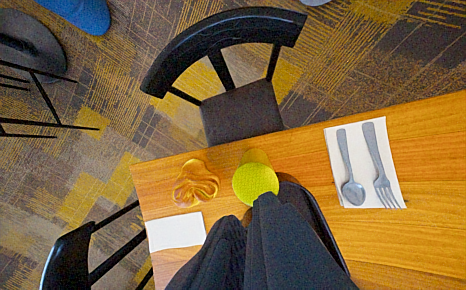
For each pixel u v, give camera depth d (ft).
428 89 2.869
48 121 4.558
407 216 1.015
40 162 4.804
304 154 1.066
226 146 1.177
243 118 2.004
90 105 4.274
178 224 1.358
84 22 3.573
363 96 3.008
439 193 0.973
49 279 1.683
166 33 3.590
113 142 4.334
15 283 5.445
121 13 3.730
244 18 1.026
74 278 1.837
